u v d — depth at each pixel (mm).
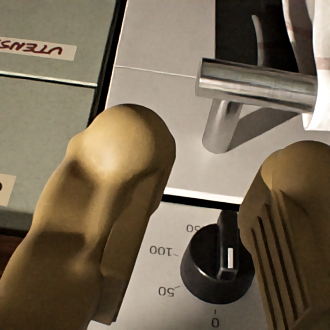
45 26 465
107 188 117
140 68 392
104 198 115
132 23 425
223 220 284
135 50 405
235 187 335
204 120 368
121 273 104
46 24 467
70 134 390
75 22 474
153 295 289
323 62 315
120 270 105
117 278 105
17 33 454
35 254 104
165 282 295
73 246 108
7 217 340
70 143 126
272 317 124
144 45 410
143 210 115
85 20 477
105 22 479
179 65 400
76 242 109
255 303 293
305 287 112
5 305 98
